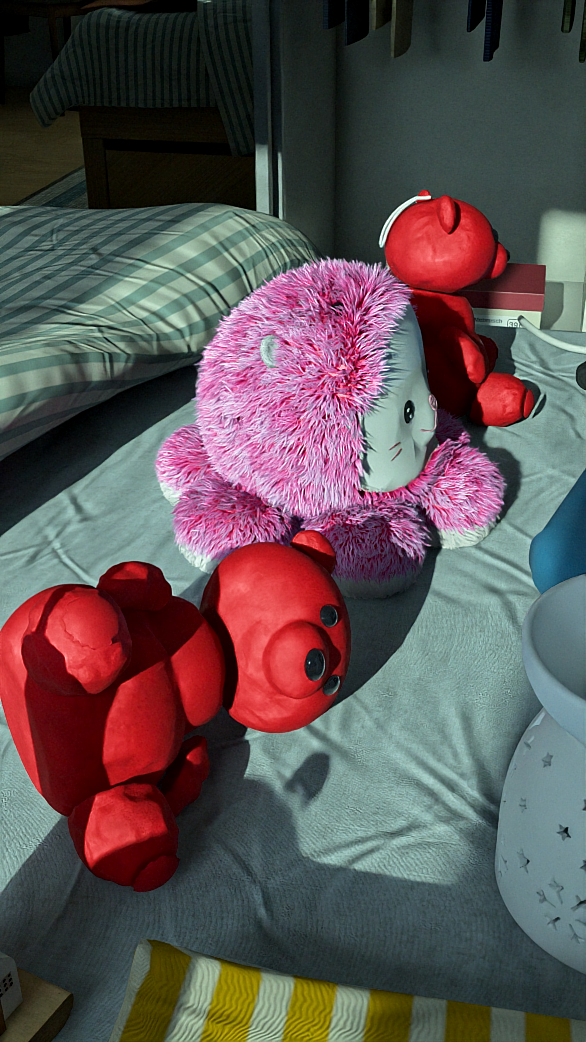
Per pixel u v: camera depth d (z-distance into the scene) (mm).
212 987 365
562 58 2399
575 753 400
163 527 704
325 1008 358
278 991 364
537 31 2386
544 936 418
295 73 2176
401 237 779
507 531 699
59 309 830
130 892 451
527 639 397
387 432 638
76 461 784
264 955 424
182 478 705
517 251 2612
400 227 783
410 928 434
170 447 720
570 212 2545
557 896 405
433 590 642
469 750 523
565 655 415
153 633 470
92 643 407
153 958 375
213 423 654
